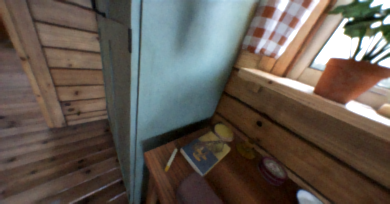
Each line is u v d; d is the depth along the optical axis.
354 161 0.335
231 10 0.381
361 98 0.342
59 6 0.691
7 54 1.805
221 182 0.347
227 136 0.510
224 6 0.356
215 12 0.347
